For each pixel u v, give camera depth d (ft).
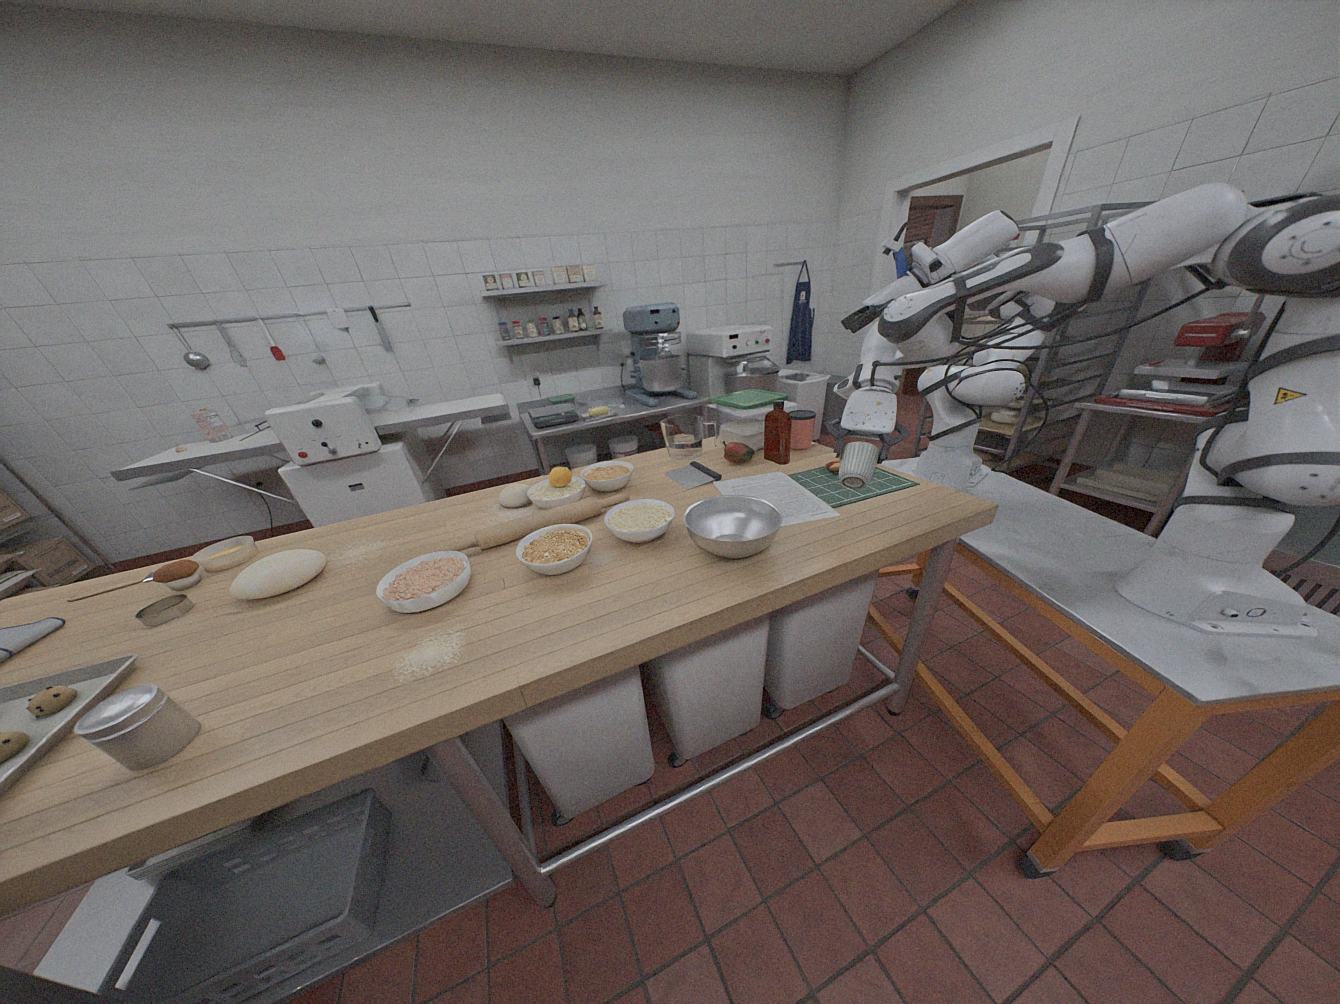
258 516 9.263
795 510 3.169
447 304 8.905
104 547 8.453
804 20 7.783
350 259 7.993
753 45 8.383
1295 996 2.485
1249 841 3.147
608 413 9.236
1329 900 2.827
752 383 9.514
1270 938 2.701
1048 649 4.890
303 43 6.650
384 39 6.958
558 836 3.649
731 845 3.458
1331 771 3.499
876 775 3.833
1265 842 3.133
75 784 1.692
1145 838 2.760
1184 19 5.693
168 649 2.422
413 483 7.790
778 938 2.933
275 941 2.672
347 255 7.951
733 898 3.153
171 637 2.524
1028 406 6.716
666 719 3.934
